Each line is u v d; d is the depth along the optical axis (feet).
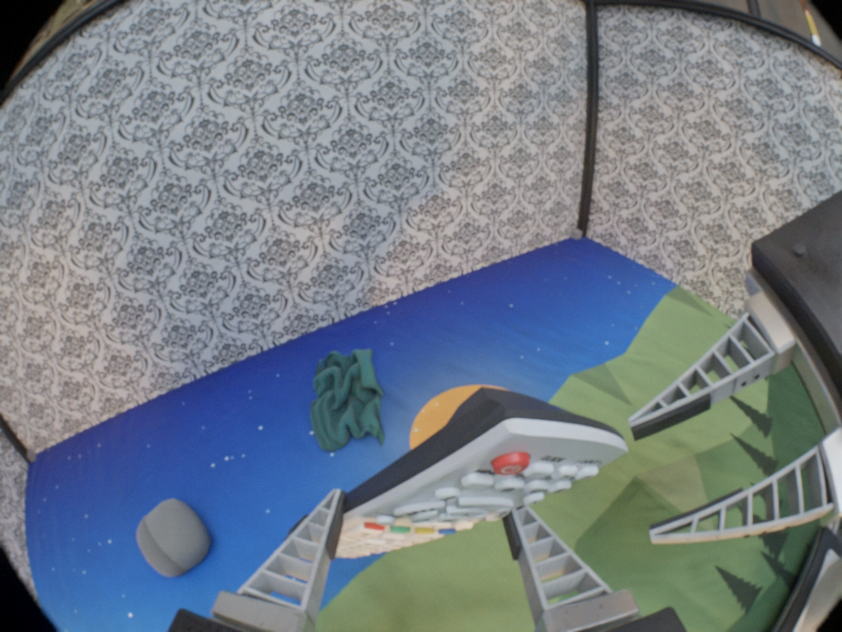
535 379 1.320
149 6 0.453
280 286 1.424
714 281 1.593
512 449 0.230
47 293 0.709
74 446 0.913
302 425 1.177
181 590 0.586
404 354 1.473
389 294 1.781
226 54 0.794
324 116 1.153
